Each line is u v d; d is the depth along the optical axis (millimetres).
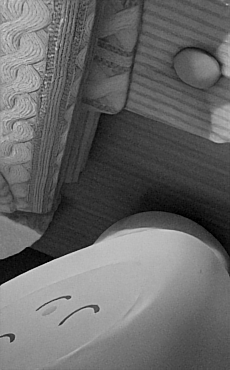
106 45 337
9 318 92
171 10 316
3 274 532
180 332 73
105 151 442
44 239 530
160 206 455
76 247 521
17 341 84
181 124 357
